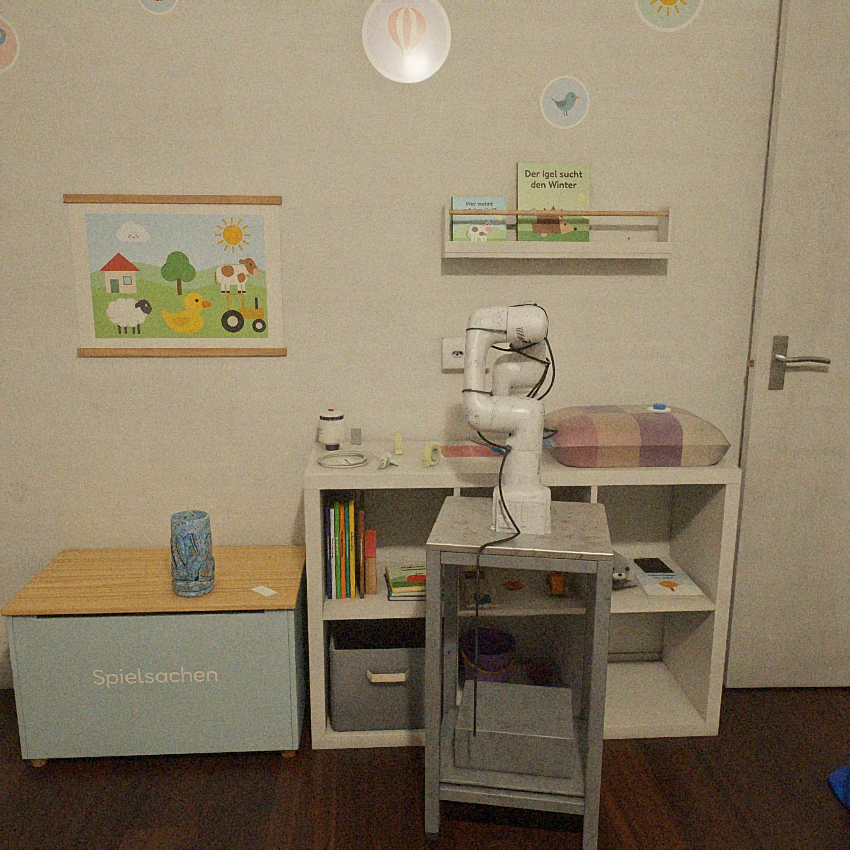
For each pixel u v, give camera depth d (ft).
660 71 7.119
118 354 7.305
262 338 7.385
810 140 6.869
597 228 7.378
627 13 6.998
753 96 7.216
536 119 7.138
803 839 5.961
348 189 7.163
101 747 6.712
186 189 7.075
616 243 7.060
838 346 7.261
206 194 7.095
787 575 7.728
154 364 7.384
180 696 6.659
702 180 7.346
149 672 6.595
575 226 7.234
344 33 6.886
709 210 7.408
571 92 7.107
